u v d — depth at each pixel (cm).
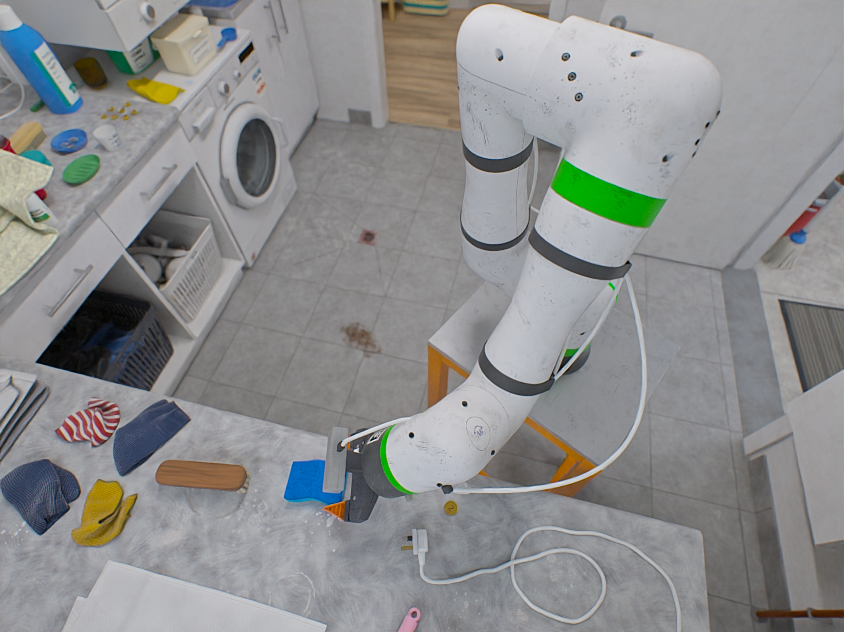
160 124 144.3
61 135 138.9
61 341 168.4
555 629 69.8
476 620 70.6
